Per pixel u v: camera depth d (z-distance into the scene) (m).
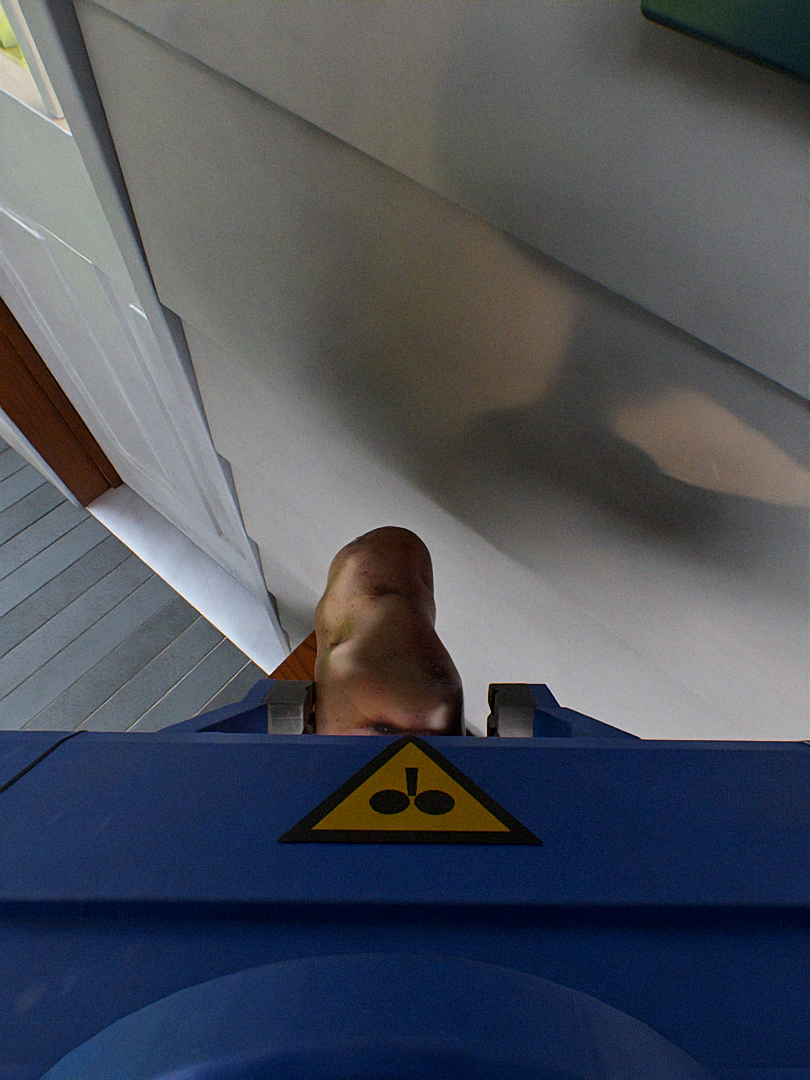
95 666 1.286
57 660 1.284
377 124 0.124
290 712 0.125
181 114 0.174
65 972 0.050
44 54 0.186
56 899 0.056
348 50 0.118
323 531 0.333
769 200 0.089
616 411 0.142
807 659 0.153
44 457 1.287
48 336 0.996
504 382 0.159
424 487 0.219
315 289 0.186
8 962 0.051
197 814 0.069
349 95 0.124
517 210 0.116
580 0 0.088
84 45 0.183
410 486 0.241
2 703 1.229
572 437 0.156
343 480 0.276
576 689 0.261
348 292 0.177
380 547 0.150
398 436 0.209
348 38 0.116
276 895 0.057
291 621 0.615
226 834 0.066
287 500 0.338
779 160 0.085
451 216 0.136
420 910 0.056
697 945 0.054
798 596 0.142
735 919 0.057
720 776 0.080
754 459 0.127
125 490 1.511
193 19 0.138
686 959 0.053
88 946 0.053
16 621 1.319
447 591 0.281
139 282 0.259
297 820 0.068
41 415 1.217
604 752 0.086
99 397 1.059
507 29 0.097
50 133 0.487
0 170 0.615
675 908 0.057
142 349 0.743
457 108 0.111
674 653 0.187
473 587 0.262
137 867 0.060
